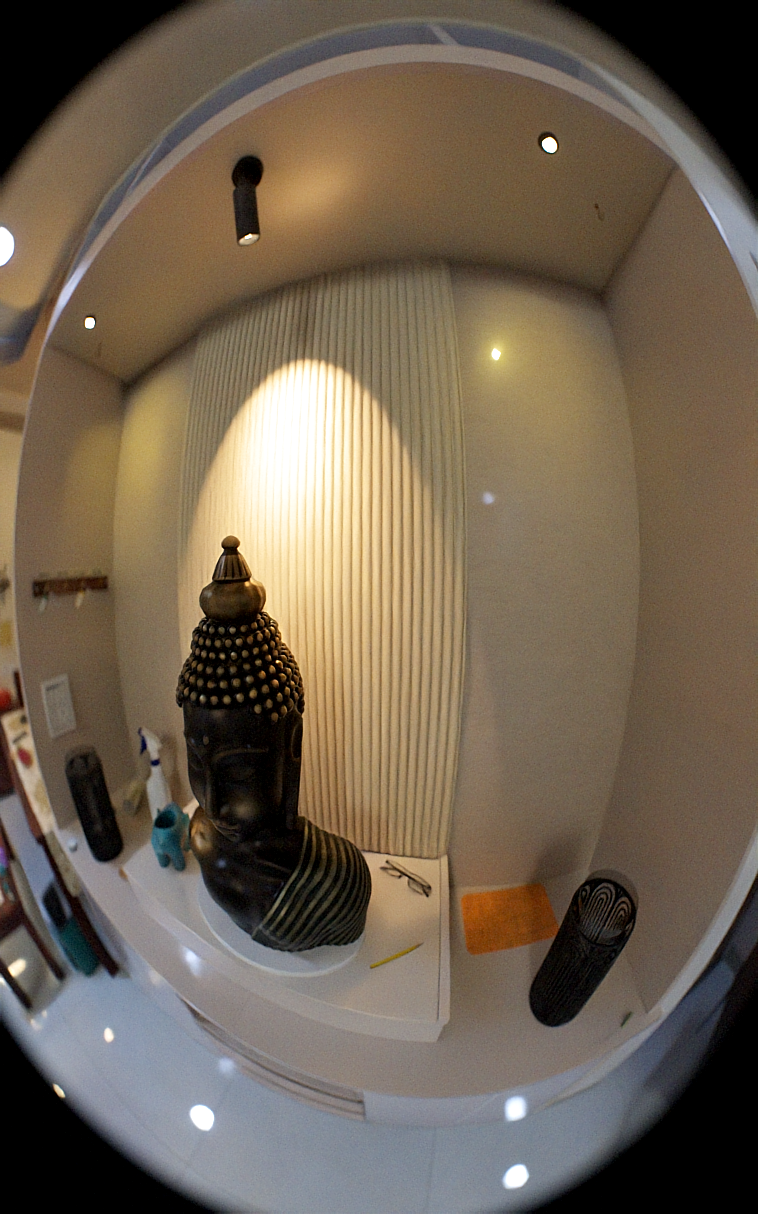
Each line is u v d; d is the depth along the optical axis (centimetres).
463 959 39.7
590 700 49.7
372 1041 25.6
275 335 57.1
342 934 35.7
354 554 56.5
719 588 21.3
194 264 40.9
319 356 55.6
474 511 52.9
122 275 32.2
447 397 50.9
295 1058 21.0
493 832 55.5
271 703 32.7
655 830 29.5
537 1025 21.4
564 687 50.9
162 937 33.8
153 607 71.2
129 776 76.9
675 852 22.0
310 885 35.2
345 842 42.2
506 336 48.5
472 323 49.8
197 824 41.2
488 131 17.7
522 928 42.6
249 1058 28.3
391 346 52.9
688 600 29.5
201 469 62.8
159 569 69.7
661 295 21.2
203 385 62.3
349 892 35.6
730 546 18.3
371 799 59.7
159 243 30.8
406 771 57.1
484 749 55.0
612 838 43.4
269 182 28.5
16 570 35.2
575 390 46.1
